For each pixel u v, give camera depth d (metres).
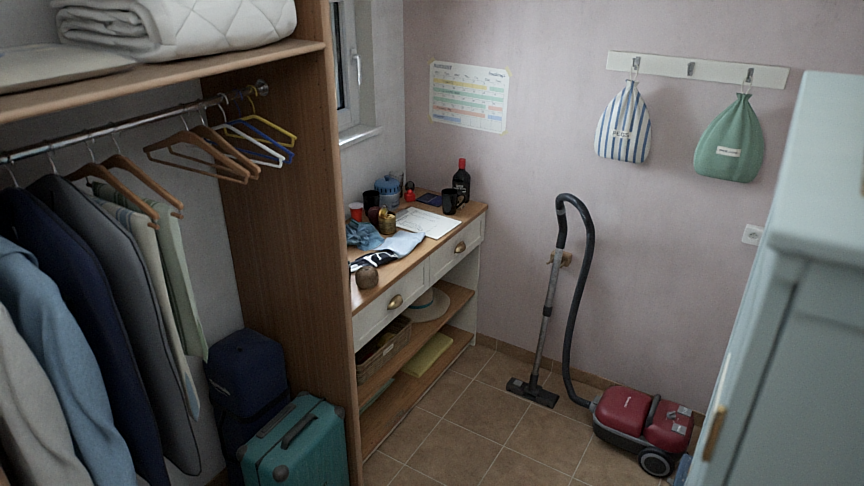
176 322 1.589
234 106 1.862
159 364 1.401
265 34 1.440
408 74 2.894
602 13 2.302
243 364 2.089
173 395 1.446
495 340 3.293
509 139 2.744
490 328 3.288
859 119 0.701
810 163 0.569
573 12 2.359
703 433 1.104
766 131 2.166
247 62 1.359
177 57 1.296
